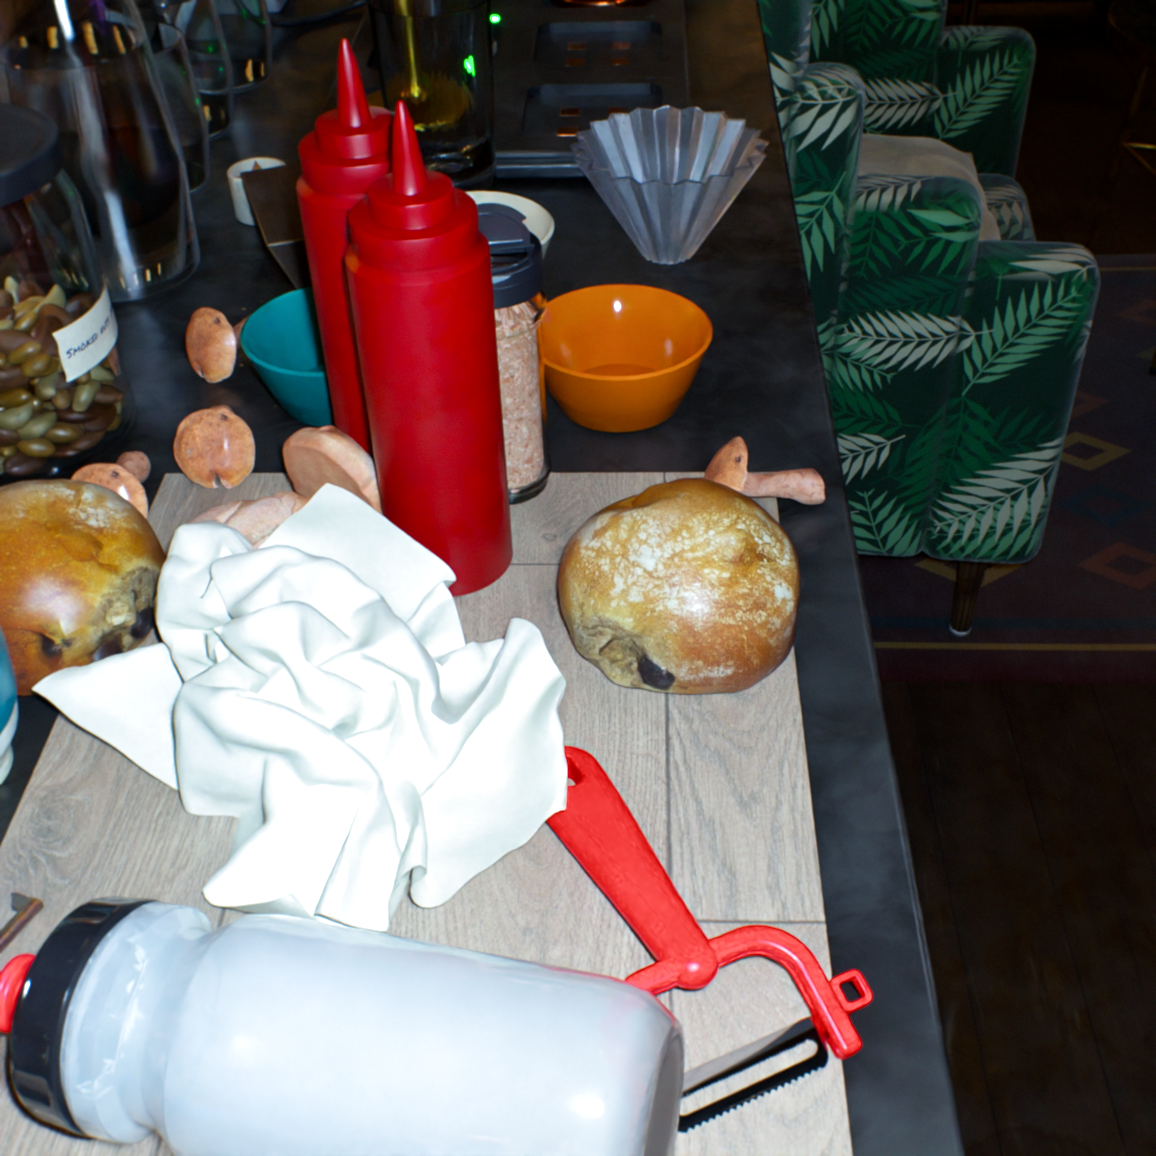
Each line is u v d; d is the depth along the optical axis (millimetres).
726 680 554
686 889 496
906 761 1750
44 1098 397
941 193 1436
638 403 694
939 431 1595
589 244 877
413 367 542
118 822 526
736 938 452
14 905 493
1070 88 3377
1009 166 2059
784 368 761
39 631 559
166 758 544
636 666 563
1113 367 2420
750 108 1035
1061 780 1720
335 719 499
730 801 526
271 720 485
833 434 713
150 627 598
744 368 762
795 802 525
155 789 538
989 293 1473
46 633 560
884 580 2008
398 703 519
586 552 565
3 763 543
